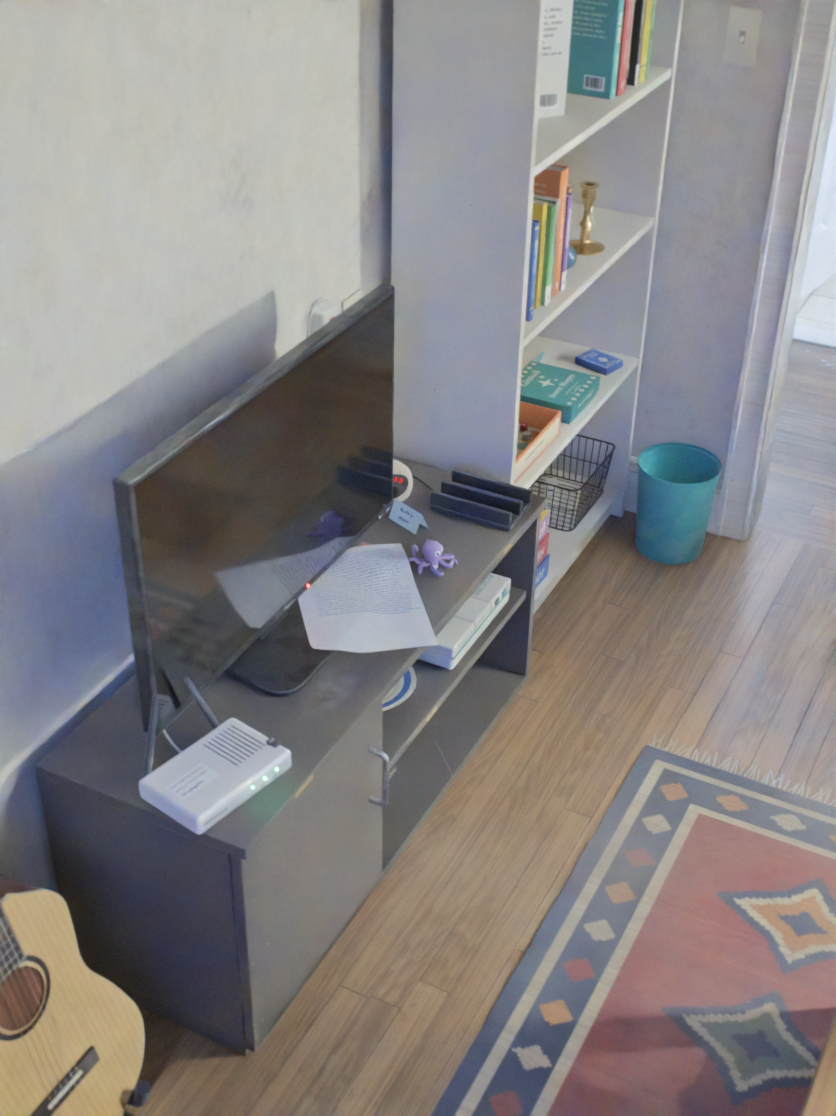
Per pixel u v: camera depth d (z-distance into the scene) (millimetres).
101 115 1875
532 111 2408
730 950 2483
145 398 2142
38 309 1868
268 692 2227
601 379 3314
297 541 2278
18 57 1710
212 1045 2307
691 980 2427
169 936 2157
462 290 2648
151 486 1858
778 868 2646
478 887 2601
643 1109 2217
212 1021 2225
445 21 2399
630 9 2772
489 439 2790
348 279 2618
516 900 2577
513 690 2935
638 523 3493
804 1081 2264
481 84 2426
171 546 1942
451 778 2718
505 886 2604
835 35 2895
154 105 1969
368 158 2560
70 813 2112
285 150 2304
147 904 2140
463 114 2469
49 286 1875
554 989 2406
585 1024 2348
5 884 1885
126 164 1949
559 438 3078
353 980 2421
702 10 2990
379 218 2662
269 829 2009
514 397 2714
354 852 2362
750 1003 2389
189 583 2012
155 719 2006
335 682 2263
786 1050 2313
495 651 2979
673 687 3091
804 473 3863
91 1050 1965
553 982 2419
